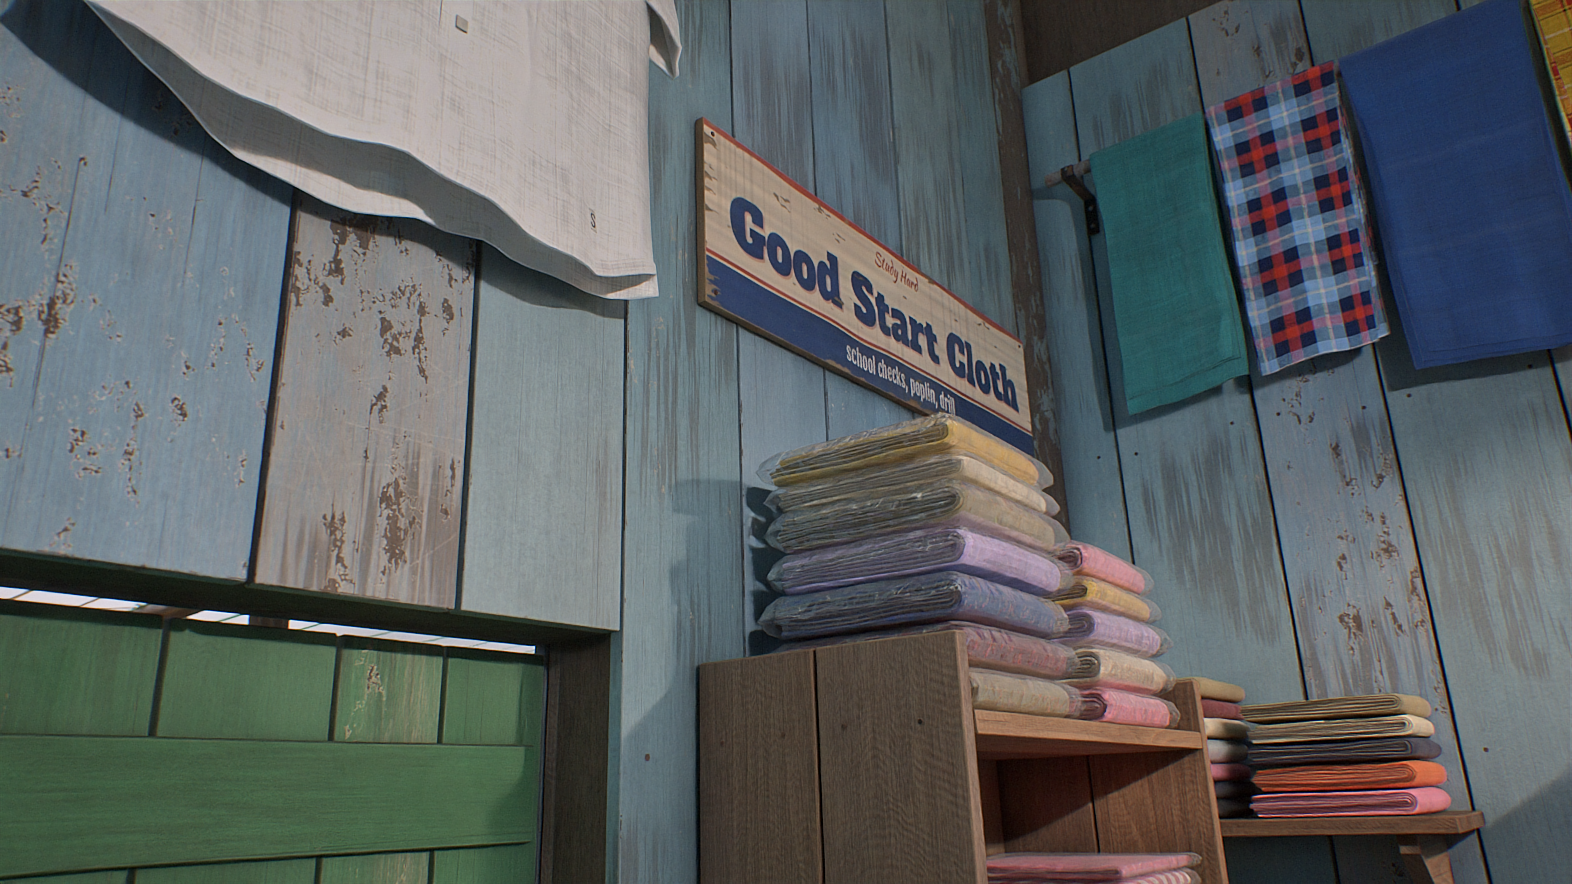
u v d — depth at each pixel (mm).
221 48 667
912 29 1727
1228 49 1854
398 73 760
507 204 812
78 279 650
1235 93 1828
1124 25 2032
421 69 776
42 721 666
